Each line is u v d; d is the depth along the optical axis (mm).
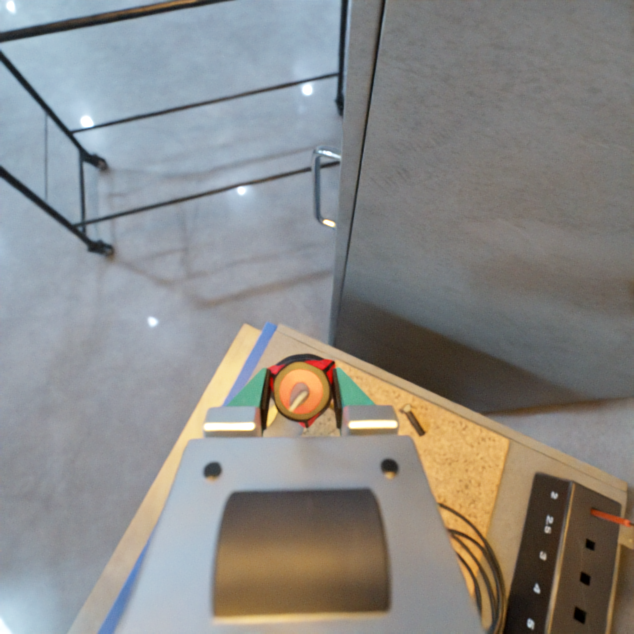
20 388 1239
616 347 337
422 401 400
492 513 362
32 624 995
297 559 79
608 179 198
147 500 389
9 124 1715
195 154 1617
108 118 1716
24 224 1496
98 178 1579
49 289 1379
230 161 1596
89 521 1082
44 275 1403
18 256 1438
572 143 189
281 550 80
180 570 86
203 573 85
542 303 328
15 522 1088
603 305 292
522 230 259
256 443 121
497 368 518
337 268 469
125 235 1463
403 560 88
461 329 456
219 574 77
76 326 1319
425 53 182
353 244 388
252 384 162
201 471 111
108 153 1632
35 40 1946
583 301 299
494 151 213
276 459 115
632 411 417
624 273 252
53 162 1620
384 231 340
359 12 182
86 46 1919
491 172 227
